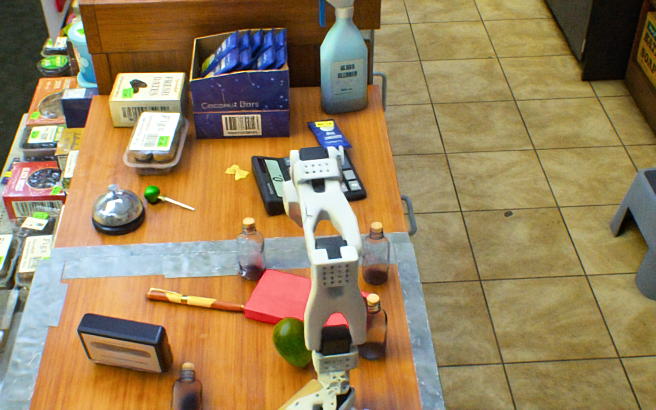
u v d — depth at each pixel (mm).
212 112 1580
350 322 1010
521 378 2255
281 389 1150
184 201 1483
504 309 2440
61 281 1308
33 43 3600
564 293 2485
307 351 1145
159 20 1648
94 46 1674
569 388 2229
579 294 2481
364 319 1011
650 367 2278
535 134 3079
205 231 1424
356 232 991
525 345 2339
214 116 1586
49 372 1176
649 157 2969
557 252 2615
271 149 1594
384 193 1493
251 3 1636
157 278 1311
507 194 2826
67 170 1921
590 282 2517
